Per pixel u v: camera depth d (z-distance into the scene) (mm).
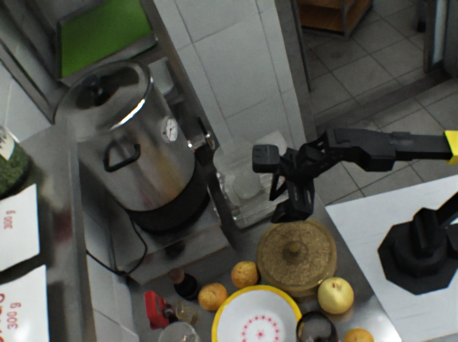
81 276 423
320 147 739
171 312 1024
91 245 1031
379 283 1017
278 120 2113
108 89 831
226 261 1104
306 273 971
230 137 2088
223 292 1025
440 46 2284
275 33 1739
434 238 871
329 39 2861
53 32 1374
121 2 1291
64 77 1068
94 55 1122
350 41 2785
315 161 711
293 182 753
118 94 813
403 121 2242
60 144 562
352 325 909
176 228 1061
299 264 990
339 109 2431
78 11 1335
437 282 964
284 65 1876
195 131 1329
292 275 978
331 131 698
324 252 990
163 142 880
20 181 540
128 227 1108
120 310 1021
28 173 545
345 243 1038
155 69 1323
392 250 1050
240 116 2011
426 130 2160
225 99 1907
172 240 1042
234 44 1715
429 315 931
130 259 1042
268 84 1926
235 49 1734
